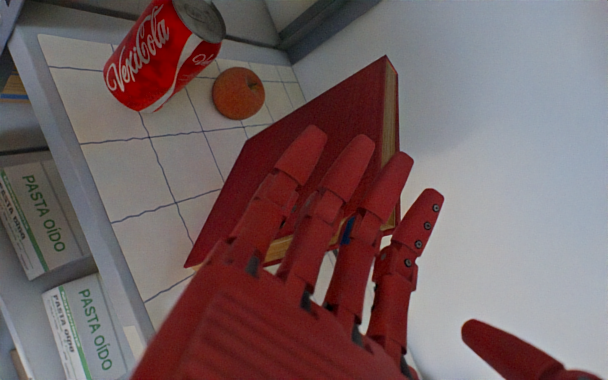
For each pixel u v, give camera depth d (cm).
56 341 51.4
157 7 24.5
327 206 12.9
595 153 41.4
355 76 32.8
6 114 56.6
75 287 47.2
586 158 42.0
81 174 26.9
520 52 43.3
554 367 9.0
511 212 47.8
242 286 7.7
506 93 45.1
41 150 60.5
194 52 25.9
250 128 45.3
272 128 39.4
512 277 49.6
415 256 13.7
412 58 50.7
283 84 55.8
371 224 13.6
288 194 12.2
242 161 38.9
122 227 27.9
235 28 50.5
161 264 29.5
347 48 55.9
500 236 49.3
